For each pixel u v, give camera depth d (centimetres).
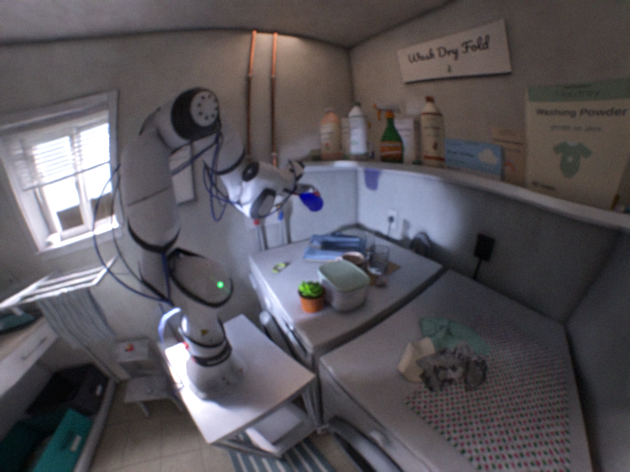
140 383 61.0
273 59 78.1
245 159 95.6
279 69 84.5
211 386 33.4
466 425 15.5
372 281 74.9
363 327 56.3
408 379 32.8
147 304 81.5
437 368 32.2
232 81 74.8
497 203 56.6
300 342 53.6
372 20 56.5
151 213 22.3
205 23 44.0
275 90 89.3
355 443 29.3
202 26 45.5
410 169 44.8
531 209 40.5
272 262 93.7
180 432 52.1
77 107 27.1
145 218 21.7
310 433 72.5
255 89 83.5
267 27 63.4
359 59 95.0
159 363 80.0
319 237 110.7
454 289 62.8
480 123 51.7
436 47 47.5
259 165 53.6
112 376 60.0
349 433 33.8
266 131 96.2
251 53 70.0
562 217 27.6
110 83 34.0
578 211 10.0
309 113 104.6
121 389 59.8
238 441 29.5
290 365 49.3
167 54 45.4
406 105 83.9
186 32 44.0
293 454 55.9
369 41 79.6
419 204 97.9
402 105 86.1
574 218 22.8
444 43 42.8
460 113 58.7
